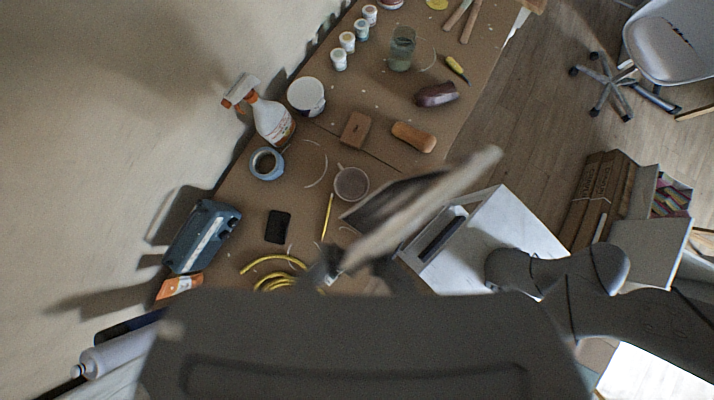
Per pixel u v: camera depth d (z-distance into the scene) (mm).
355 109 673
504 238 717
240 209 662
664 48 877
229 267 640
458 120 638
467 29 675
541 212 1276
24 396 363
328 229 271
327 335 91
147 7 274
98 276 429
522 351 78
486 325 90
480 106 1409
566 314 338
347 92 683
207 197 686
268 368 79
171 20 322
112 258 453
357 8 731
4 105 192
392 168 636
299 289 119
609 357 878
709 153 1177
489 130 1381
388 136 651
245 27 467
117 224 433
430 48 681
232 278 634
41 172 250
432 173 201
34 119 218
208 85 476
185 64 398
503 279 615
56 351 378
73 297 378
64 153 272
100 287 445
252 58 542
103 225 399
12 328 292
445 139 634
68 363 417
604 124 1302
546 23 1457
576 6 1458
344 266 127
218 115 553
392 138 649
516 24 835
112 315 513
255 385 74
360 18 722
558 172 1297
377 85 678
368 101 672
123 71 301
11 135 206
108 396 518
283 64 657
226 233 597
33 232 268
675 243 639
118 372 543
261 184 666
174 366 75
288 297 107
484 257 715
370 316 98
